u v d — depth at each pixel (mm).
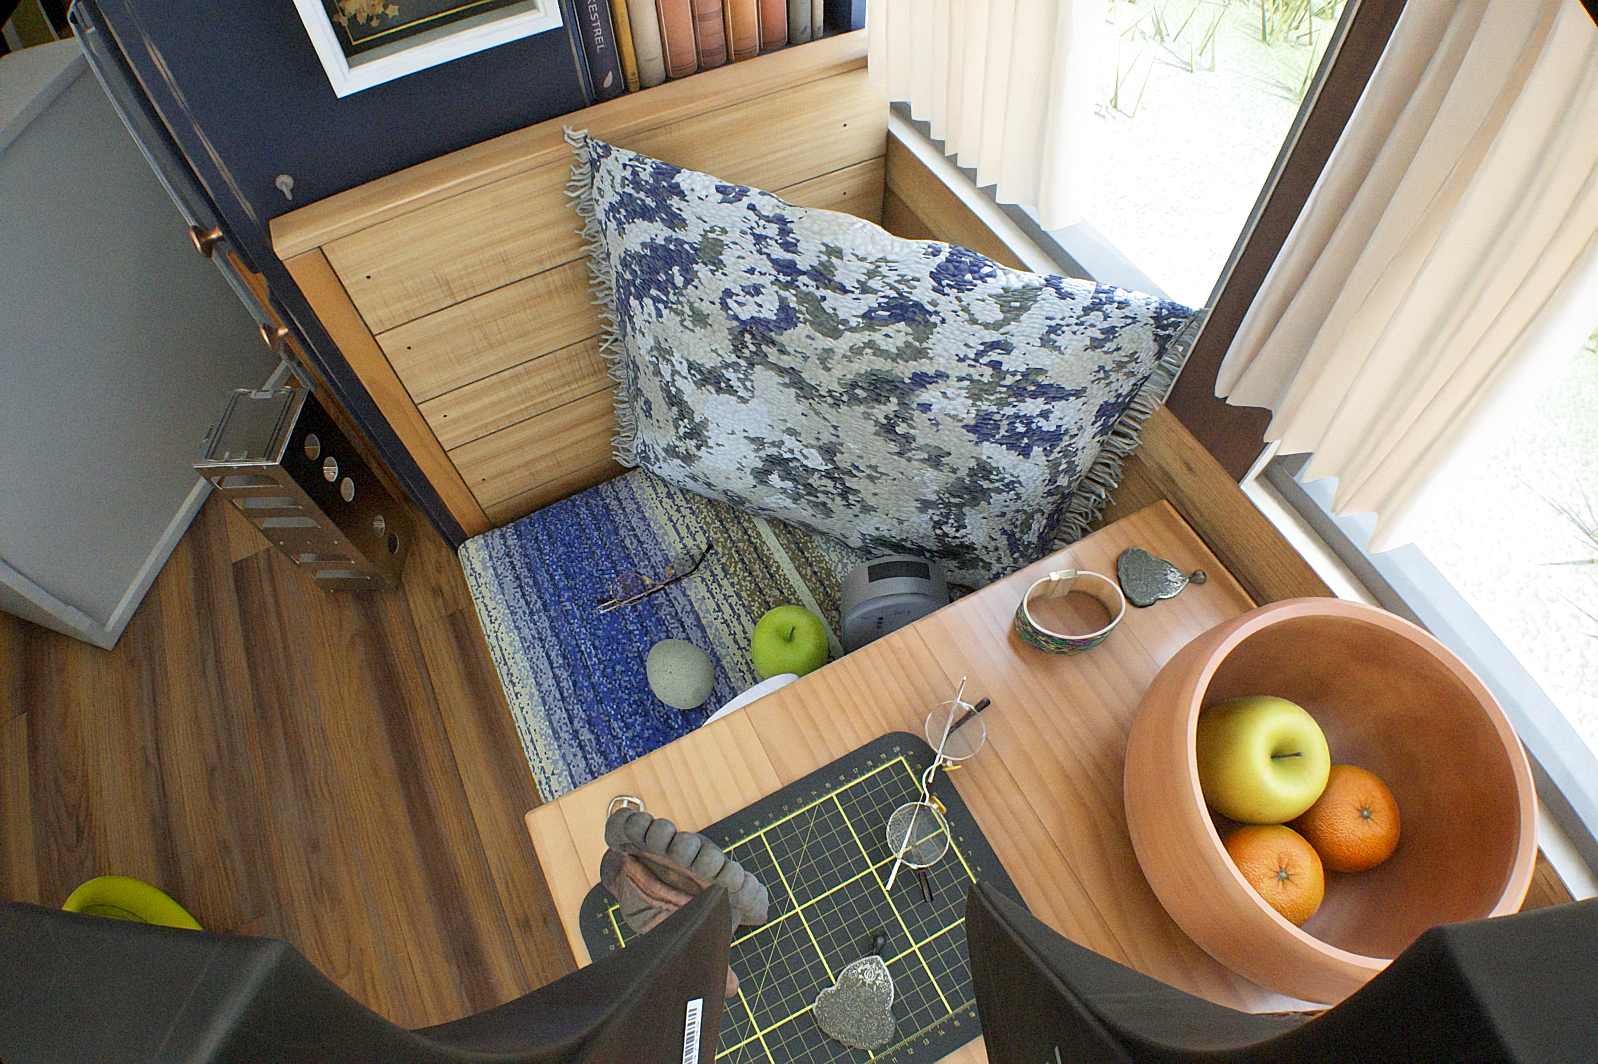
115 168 1200
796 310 611
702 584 843
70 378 1213
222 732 1294
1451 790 428
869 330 593
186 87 492
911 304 578
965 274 564
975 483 670
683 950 102
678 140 668
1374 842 425
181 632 1390
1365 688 468
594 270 725
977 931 126
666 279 647
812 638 736
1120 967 86
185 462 1491
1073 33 465
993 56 526
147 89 479
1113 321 543
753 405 701
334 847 1198
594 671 801
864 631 745
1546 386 315
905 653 553
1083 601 570
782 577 844
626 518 893
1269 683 495
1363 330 378
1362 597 498
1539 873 420
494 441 838
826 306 595
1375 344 365
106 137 1166
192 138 520
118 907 932
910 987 447
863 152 768
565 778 757
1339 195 352
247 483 1137
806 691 540
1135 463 641
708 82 661
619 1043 76
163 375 1400
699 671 736
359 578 1378
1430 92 288
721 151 696
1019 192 588
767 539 868
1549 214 271
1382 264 353
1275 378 455
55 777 1249
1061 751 516
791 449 726
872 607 706
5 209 1023
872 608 706
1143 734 422
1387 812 431
